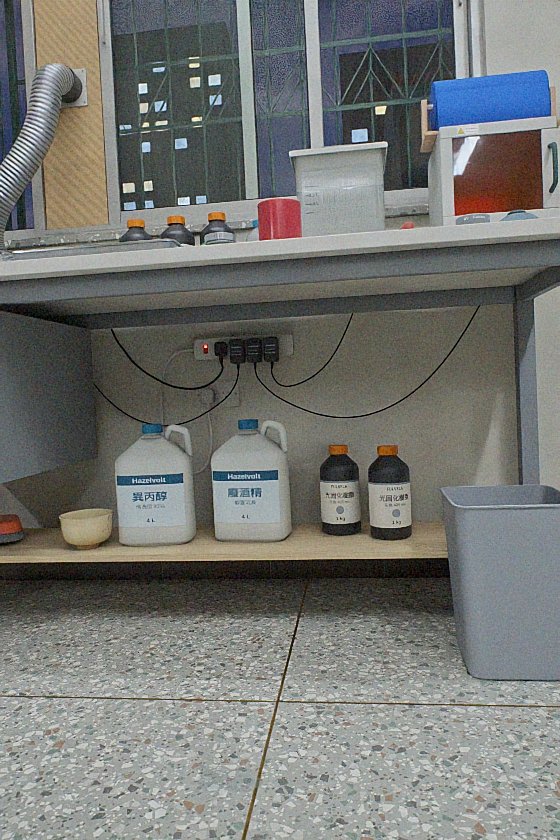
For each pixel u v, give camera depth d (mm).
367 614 1375
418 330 1587
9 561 1361
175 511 1381
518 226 966
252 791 785
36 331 1338
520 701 973
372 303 1519
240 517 1377
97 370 1705
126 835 717
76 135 1718
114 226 1705
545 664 1027
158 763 855
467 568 1031
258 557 1288
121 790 800
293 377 1635
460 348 1576
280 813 742
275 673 1110
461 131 1275
